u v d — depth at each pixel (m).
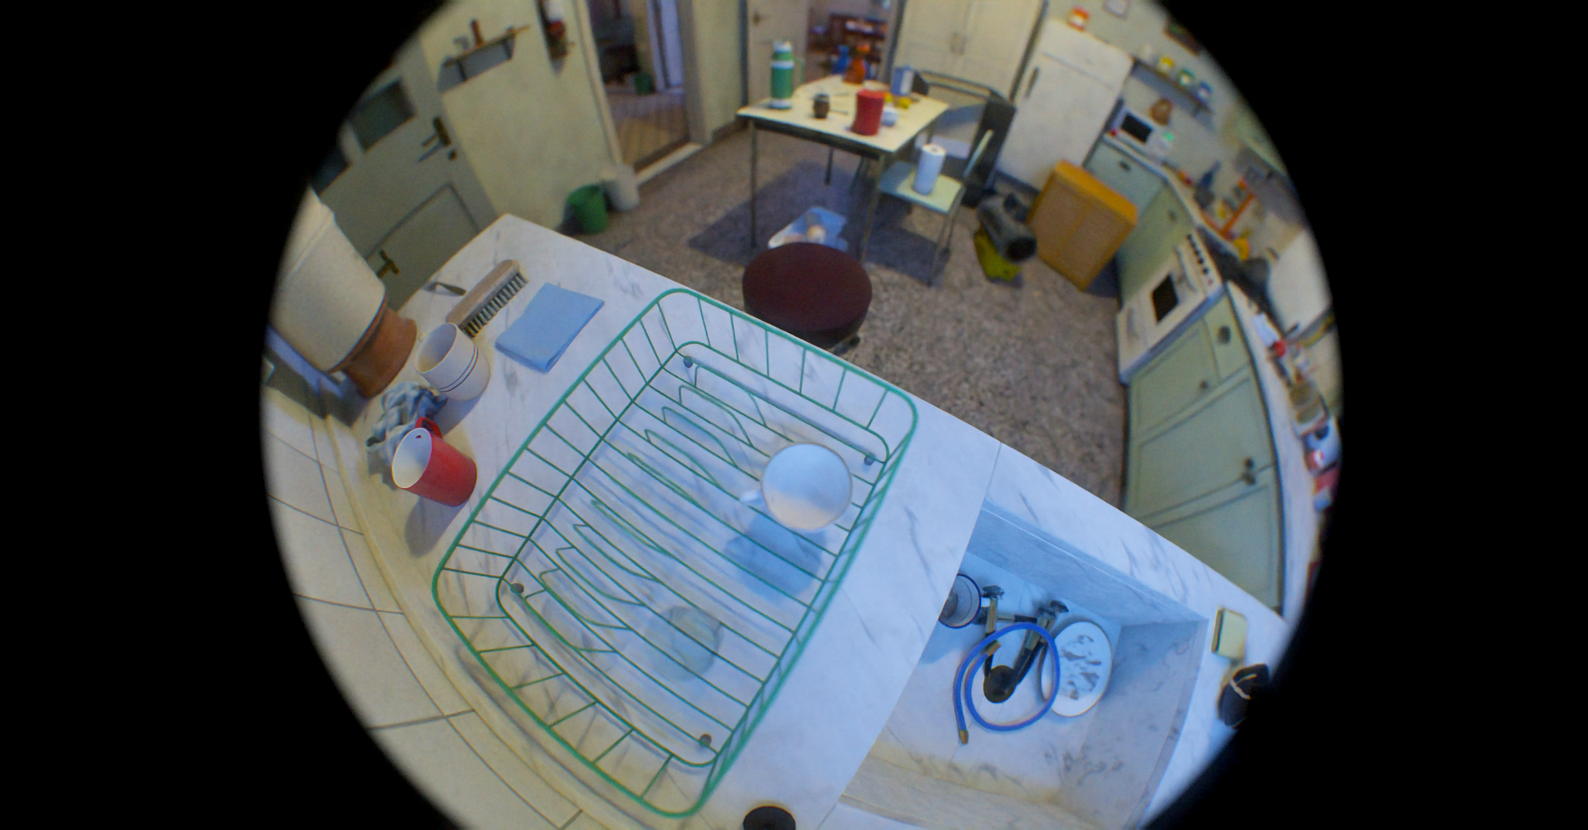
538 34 0.976
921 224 2.134
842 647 0.332
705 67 2.026
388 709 0.120
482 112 1.031
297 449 0.214
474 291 0.474
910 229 2.093
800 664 0.322
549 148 1.492
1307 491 0.426
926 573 0.372
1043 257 2.057
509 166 1.347
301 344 0.242
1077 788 0.333
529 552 0.349
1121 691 0.411
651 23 2.671
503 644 0.293
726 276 1.787
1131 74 1.353
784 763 0.270
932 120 1.358
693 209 2.078
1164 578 0.360
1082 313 1.884
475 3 0.584
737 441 0.434
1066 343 1.744
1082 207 1.647
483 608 0.308
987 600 0.487
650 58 3.065
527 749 0.203
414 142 0.725
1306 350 0.670
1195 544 0.754
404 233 0.896
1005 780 0.388
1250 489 0.599
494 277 0.490
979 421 1.474
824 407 0.438
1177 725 0.253
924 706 0.466
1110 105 1.362
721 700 0.299
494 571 0.331
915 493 0.415
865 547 0.383
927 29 1.704
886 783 0.334
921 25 1.696
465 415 0.422
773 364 0.488
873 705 0.303
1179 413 1.069
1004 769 0.400
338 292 0.279
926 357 1.615
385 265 0.387
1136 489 1.183
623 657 0.296
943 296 1.818
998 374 1.600
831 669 0.321
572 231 1.956
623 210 2.051
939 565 0.376
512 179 1.407
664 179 2.272
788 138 2.678
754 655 0.324
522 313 0.515
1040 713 0.426
